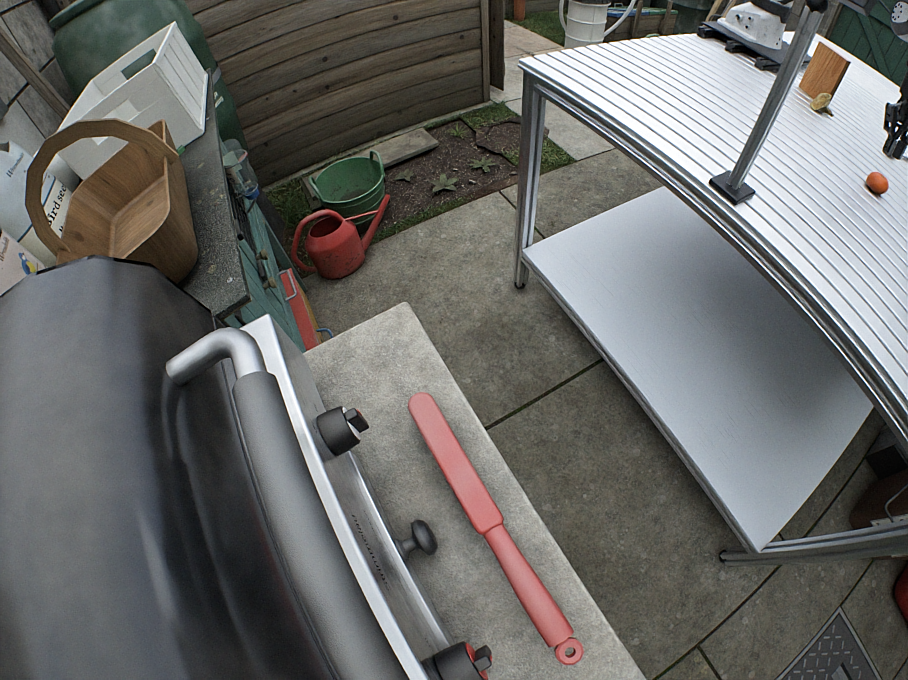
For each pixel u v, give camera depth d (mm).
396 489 369
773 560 768
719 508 918
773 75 813
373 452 387
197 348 202
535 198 1137
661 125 639
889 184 587
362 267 1609
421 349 442
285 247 1697
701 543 1043
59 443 129
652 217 1375
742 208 529
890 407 405
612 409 1275
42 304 164
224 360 278
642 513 1106
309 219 1345
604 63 774
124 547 122
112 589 107
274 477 160
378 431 398
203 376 236
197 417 206
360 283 1568
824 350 1079
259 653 139
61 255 373
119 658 91
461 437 392
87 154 490
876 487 986
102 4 586
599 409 1277
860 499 1027
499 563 305
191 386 216
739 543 1028
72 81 691
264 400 180
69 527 112
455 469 338
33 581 92
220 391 248
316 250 1420
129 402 165
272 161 1837
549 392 1317
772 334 1118
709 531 1058
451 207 1759
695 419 1003
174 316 233
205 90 692
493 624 306
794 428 964
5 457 113
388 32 1600
